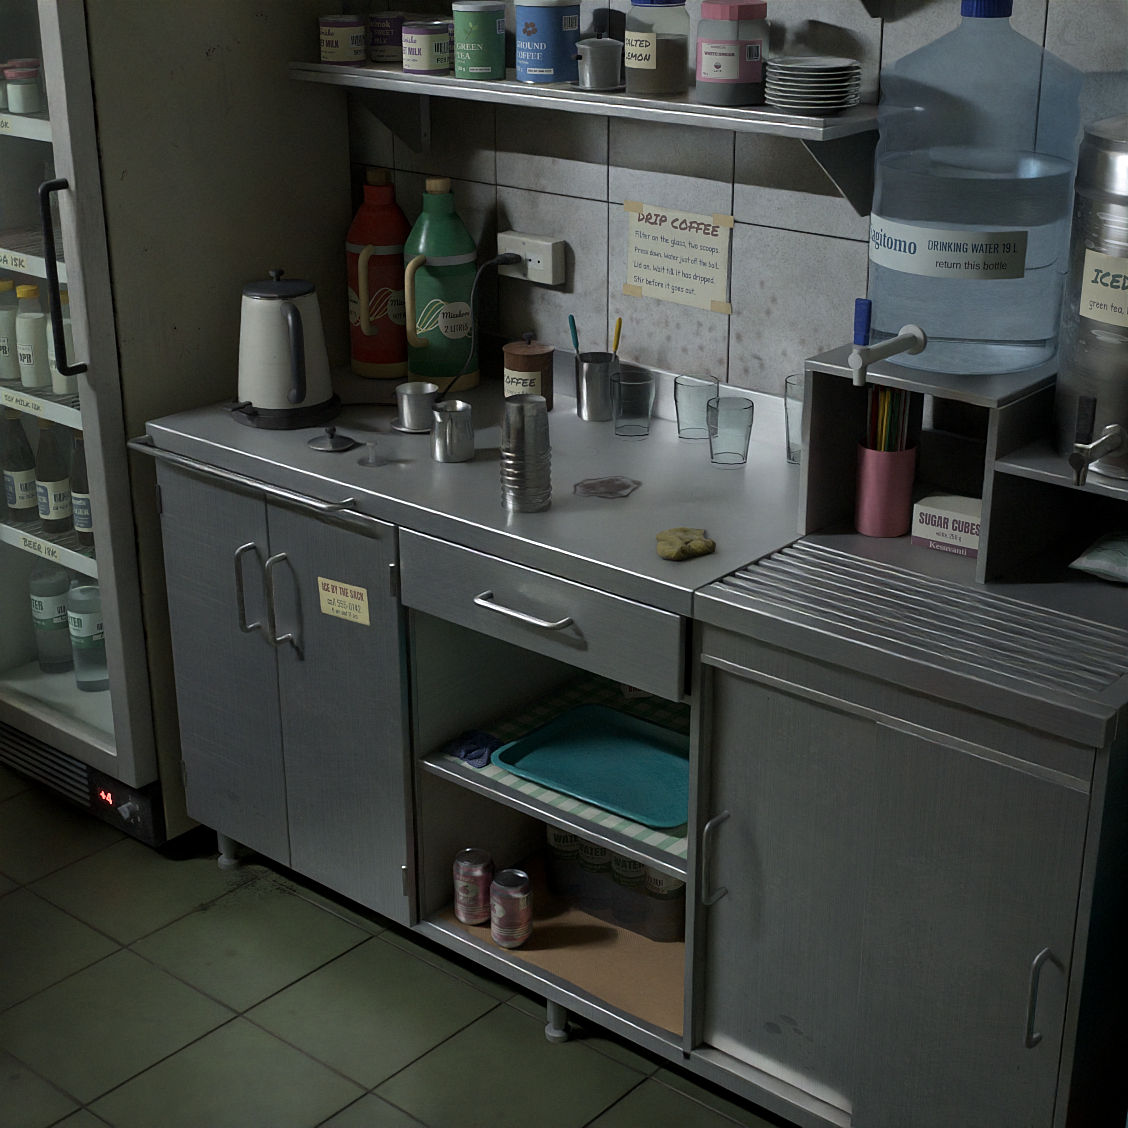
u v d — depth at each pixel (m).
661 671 2.443
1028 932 2.203
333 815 3.021
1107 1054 2.304
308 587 2.891
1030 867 2.174
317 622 2.902
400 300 3.225
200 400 3.190
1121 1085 2.377
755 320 2.887
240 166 3.135
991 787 2.178
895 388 2.490
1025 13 2.455
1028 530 2.435
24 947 3.133
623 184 2.982
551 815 2.711
